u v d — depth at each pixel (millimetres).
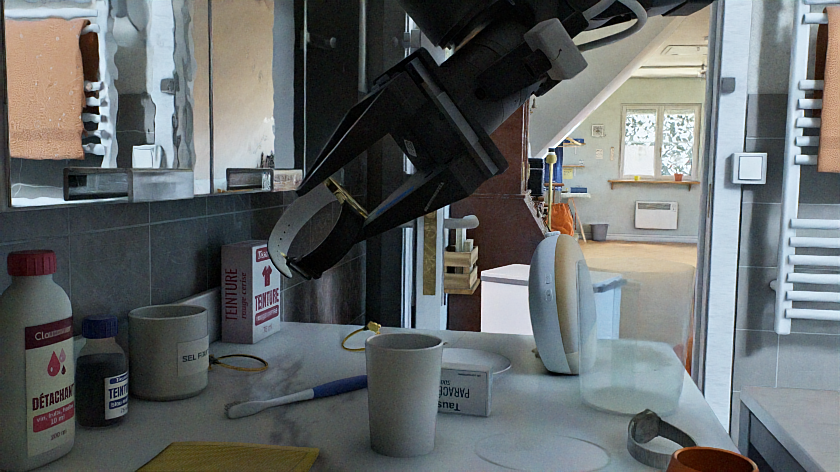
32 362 596
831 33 1619
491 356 918
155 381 777
